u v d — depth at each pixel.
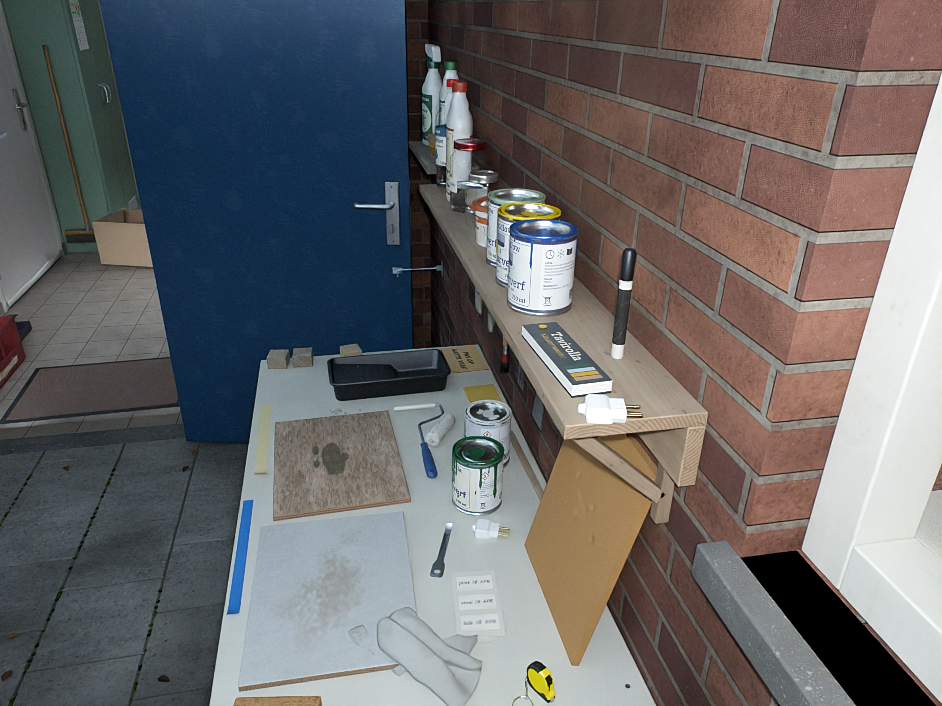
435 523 1.317
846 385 0.673
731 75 0.700
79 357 3.660
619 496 0.983
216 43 2.273
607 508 1.009
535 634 1.089
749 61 0.670
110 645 2.037
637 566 1.017
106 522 2.511
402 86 2.304
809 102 0.593
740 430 0.729
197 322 2.712
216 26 2.251
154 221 2.542
